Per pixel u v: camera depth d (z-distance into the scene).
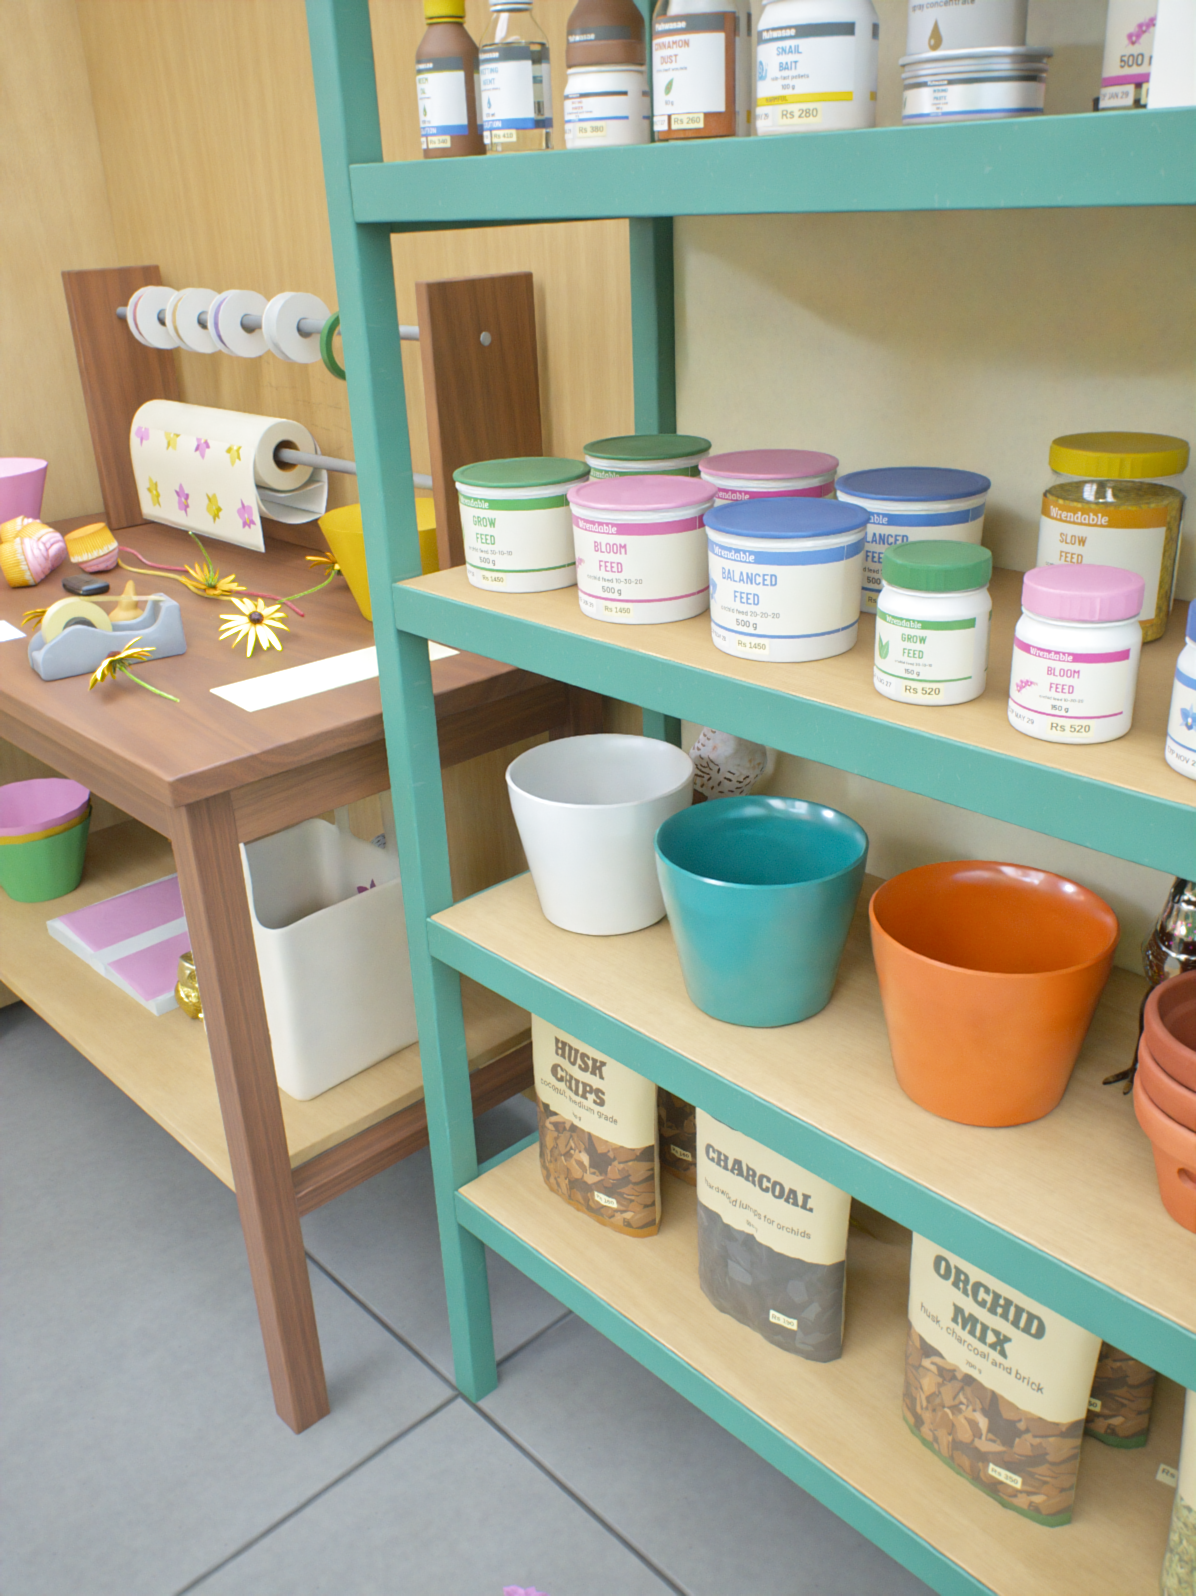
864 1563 1.349
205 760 1.192
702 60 0.821
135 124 1.948
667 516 0.989
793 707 0.874
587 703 1.517
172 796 1.163
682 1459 1.467
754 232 1.208
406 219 1.005
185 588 1.726
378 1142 1.504
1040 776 0.757
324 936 1.501
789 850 1.177
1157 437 0.926
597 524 1.003
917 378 1.134
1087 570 0.787
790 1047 1.078
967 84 0.702
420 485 1.561
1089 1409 1.103
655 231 1.262
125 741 1.242
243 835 1.269
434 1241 1.787
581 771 1.325
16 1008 2.350
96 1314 1.694
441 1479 1.457
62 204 2.027
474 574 1.133
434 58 0.987
